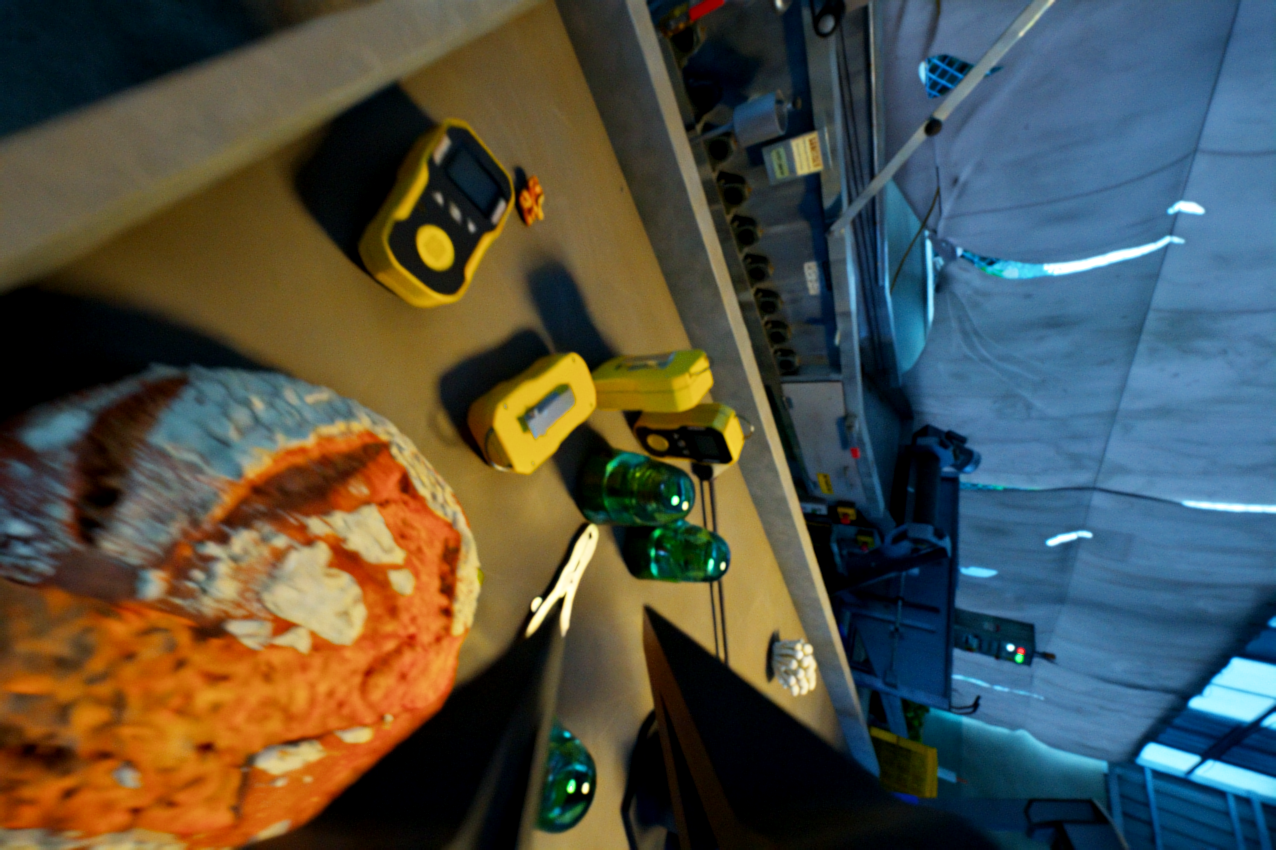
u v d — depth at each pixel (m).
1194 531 3.159
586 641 0.494
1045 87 1.918
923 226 2.463
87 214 0.163
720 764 0.059
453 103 0.355
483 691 0.075
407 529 0.227
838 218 1.188
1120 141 1.956
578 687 0.485
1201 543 3.248
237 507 0.173
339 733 0.182
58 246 0.171
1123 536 3.496
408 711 0.214
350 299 0.299
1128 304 2.383
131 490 0.157
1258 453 2.660
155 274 0.228
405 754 0.062
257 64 0.201
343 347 0.296
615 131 0.497
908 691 2.612
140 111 0.173
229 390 0.198
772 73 1.093
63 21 0.658
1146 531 3.338
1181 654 4.192
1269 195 1.884
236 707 0.159
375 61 0.240
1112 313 2.434
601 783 0.520
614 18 0.425
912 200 2.445
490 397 0.369
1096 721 5.769
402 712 0.212
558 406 0.393
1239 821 5.732
